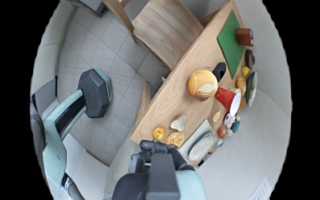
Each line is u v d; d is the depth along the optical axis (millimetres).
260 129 227
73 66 583
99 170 1204
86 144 1157
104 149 1277
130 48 767
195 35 436
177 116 290
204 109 313
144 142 127
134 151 679
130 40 729
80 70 660
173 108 281
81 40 497
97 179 1006
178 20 382
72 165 632
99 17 449
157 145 121
